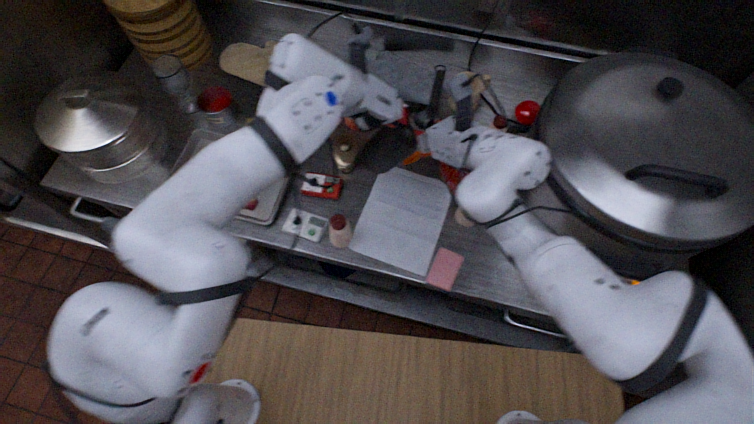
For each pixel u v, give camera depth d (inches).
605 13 42.90
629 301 16.40
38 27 43.05
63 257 78.93
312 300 75.58
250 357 38.81
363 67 27.69
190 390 18.17
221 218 19.02
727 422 15.44
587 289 17.23
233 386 35.65
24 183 45.77
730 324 15.93
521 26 46.74
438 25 49.49
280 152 19.76
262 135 19.35
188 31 48.50
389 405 37.12
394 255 41.99
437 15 48.31
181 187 18.06
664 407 16.30
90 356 18.18
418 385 37.83
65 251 79.44
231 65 51.01
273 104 22.67
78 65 48.56
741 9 39.17
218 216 18.79
